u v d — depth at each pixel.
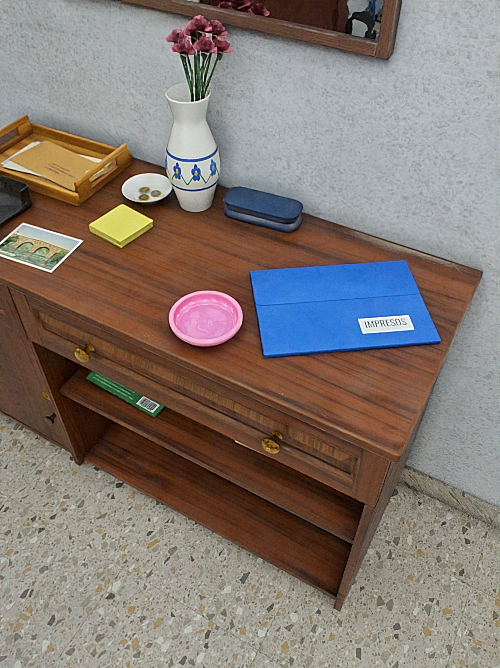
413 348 0.999
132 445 1.662
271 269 1.136
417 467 1.648
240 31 1.074
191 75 1.089
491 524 1.626
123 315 1.049
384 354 0.990
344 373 0.962
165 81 1.229
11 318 1.243
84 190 1.270
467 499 1.608
